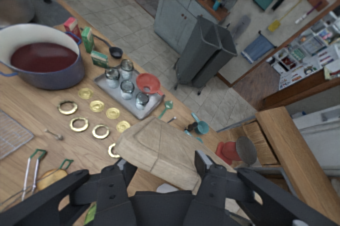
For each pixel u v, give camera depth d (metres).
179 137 0.277
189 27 1.928
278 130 1.021
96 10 2.026
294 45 3.722
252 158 0.639
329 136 1.373
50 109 0.520
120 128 0.601
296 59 3.679
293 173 0.886
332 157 1.231
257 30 1.834
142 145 0.109
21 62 0.503
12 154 0.429
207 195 0.052
